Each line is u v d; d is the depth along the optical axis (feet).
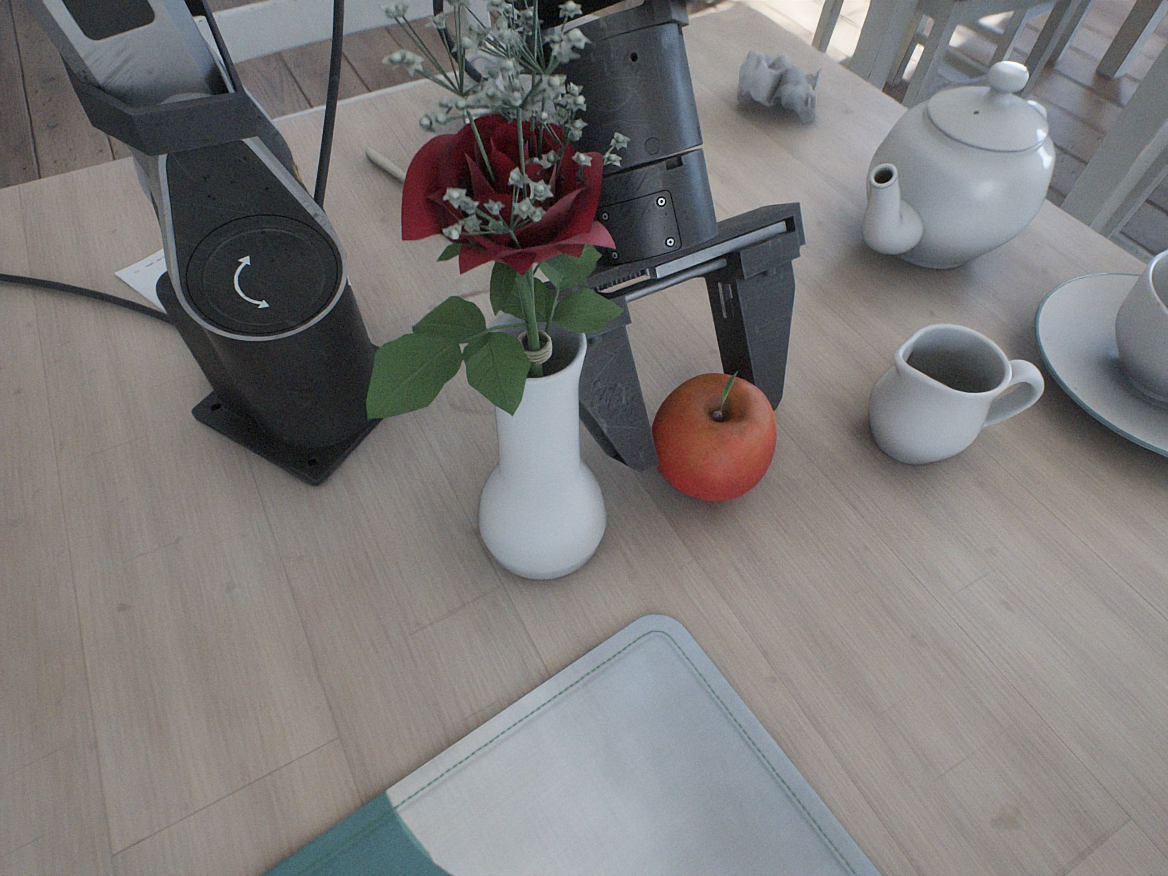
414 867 0.835
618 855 0.846
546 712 0.942
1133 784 0.910
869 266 1.506
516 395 0.624
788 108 1.883
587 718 0.938
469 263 0.529
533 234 0.540
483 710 0.952
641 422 1.046
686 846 0.852
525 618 1.029
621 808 0.875
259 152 0.747
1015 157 1.287
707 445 1.006
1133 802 0.897
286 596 1.043
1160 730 0.950
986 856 0.859
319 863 0.836
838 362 1.340
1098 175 4.069
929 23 7.638
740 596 1.055
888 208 1.287
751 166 1.720
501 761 0.905
